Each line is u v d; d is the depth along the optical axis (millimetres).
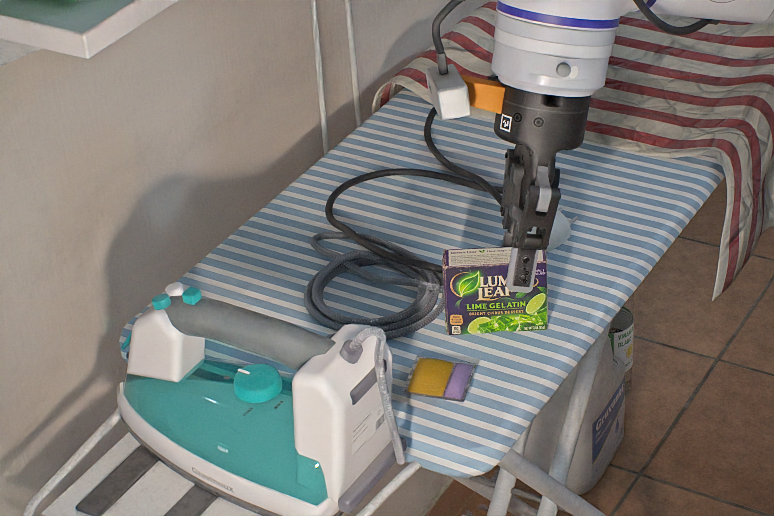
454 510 2503
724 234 1655
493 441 1302
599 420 2487
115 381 1677
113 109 1569
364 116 1992
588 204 1583
